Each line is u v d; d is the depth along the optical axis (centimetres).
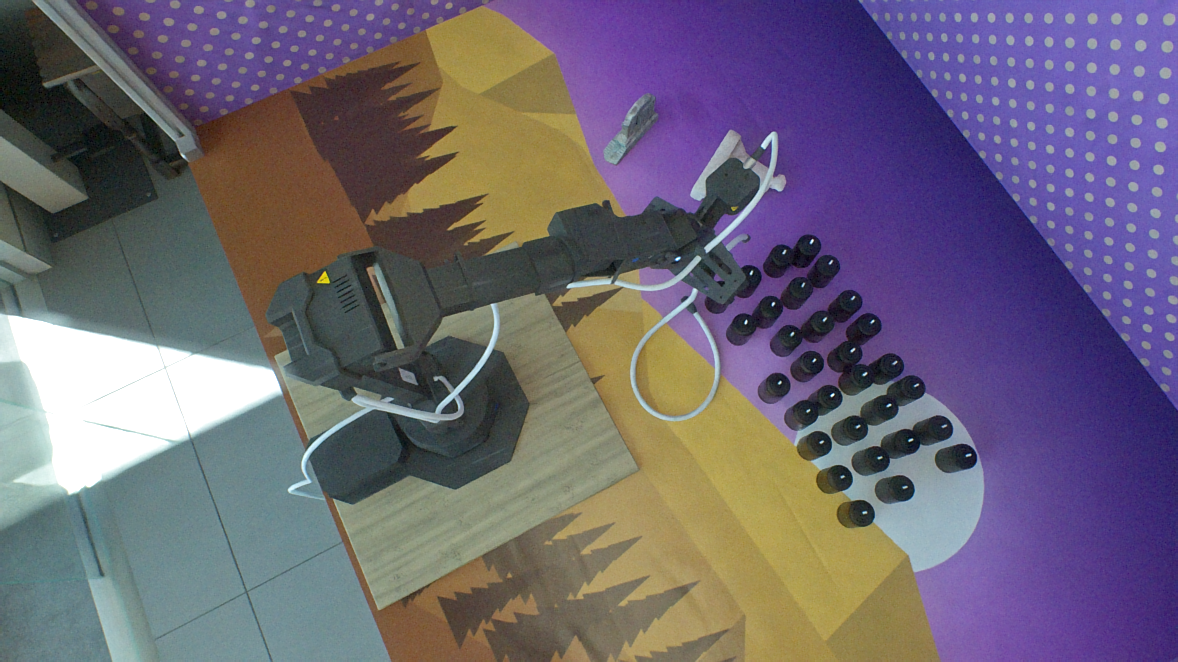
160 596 178.7
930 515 97.5
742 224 110.4
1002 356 104.0
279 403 193.1
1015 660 92.1
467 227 110.3
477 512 96.9
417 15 117.6
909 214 110.8
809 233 109.9
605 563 95.8
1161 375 101.4
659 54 119.6
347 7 109.6
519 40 120.5
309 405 101.3
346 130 115.5
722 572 95.4
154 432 190.9
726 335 104.7
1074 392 102.4
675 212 76.1
